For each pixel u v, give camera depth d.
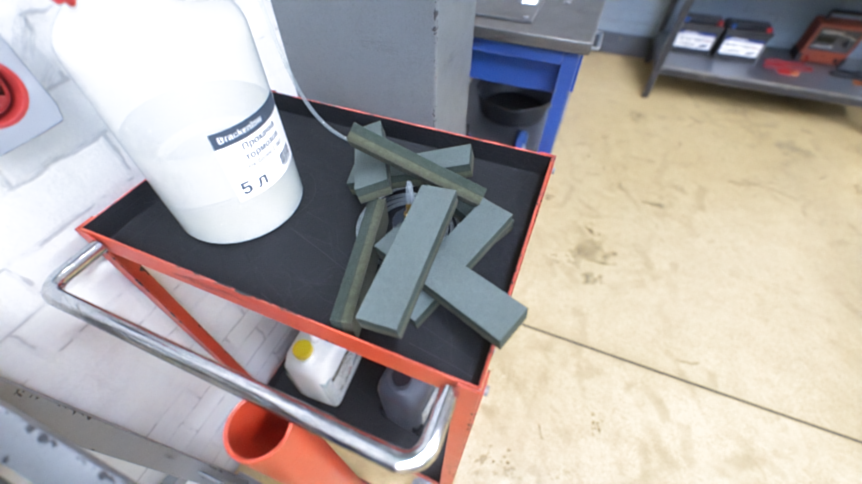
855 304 1.462
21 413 0.354
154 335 0.428
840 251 1.629
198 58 0.369
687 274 1.556
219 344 0.858
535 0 1.049
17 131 0.391
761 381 1.274
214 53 0.378
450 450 0.602
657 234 1.696
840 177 1.938
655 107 2.372
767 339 1.371
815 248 1.640
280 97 0.757
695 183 1.914
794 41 2.411
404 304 0.396
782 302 1.469
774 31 2.414
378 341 0.452
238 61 0.406
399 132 0.703
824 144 2.118
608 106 2.382
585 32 0.930
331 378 0.974
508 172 0.653
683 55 2.365
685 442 1.156
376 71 0.754
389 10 0.656
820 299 1.477
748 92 2.484
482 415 1.208
